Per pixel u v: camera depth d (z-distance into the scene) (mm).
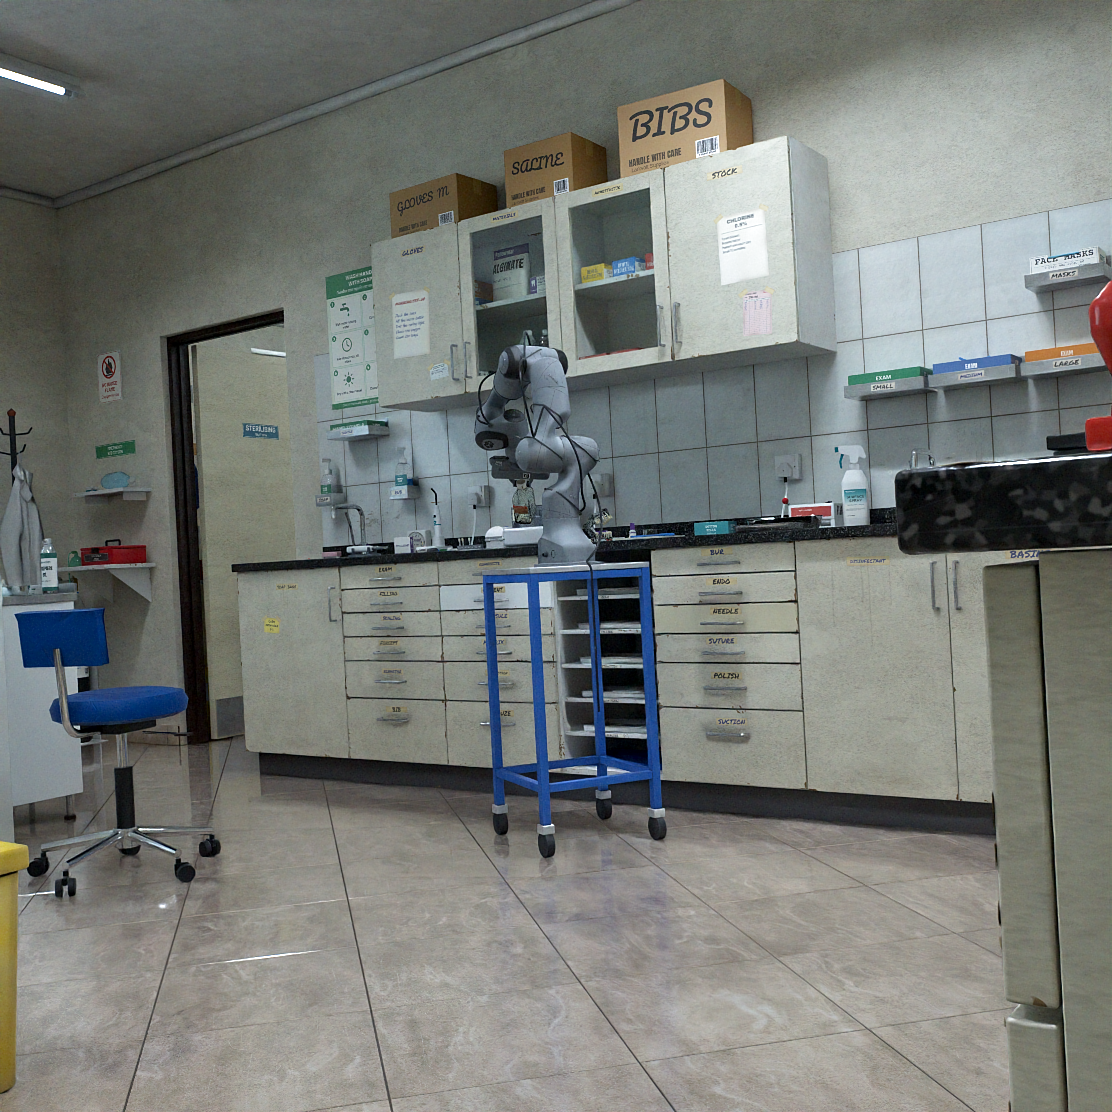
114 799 4723
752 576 3758
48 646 3322
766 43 4244
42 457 6516
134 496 6217
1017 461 405
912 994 2251
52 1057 2166
